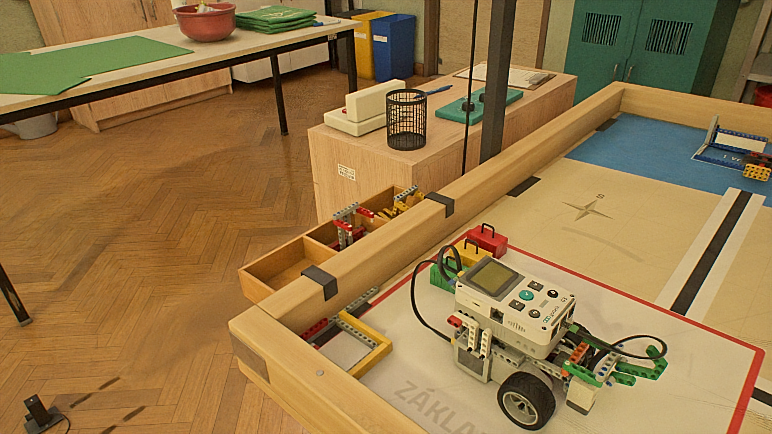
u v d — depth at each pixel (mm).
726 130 1047
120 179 2606
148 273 1916
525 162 965
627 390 560
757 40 2150
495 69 852
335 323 662
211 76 3594
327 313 654
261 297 700
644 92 1241
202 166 2713
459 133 1052
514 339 515
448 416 538
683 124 1212
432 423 531
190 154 2853
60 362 1545
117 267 1954
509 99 1183
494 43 834
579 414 536
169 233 2152
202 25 1944
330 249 752
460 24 3748
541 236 823
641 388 562
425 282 731
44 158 2860
